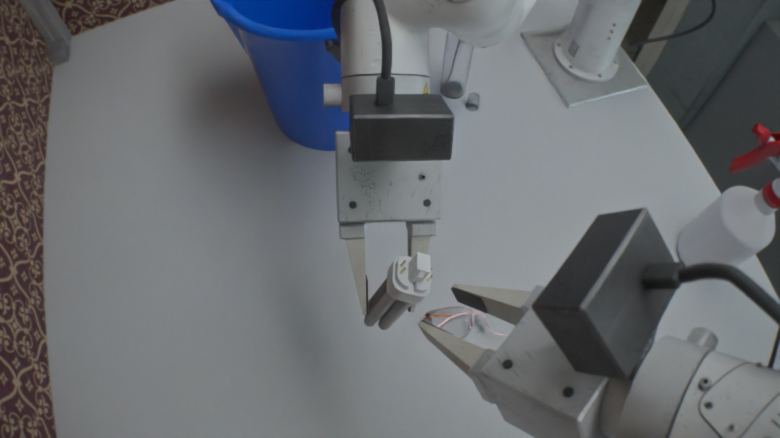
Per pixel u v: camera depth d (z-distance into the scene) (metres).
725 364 0.211
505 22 0.370
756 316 0.639
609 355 0.193
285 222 0.716
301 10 0.769
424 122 0.311
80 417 0.583
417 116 0.309
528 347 0.286
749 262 0.679
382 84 0.316
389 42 0.302
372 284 0.674
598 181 0.745
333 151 0.769
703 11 1.160
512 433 0.583
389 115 0.308
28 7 0.775
